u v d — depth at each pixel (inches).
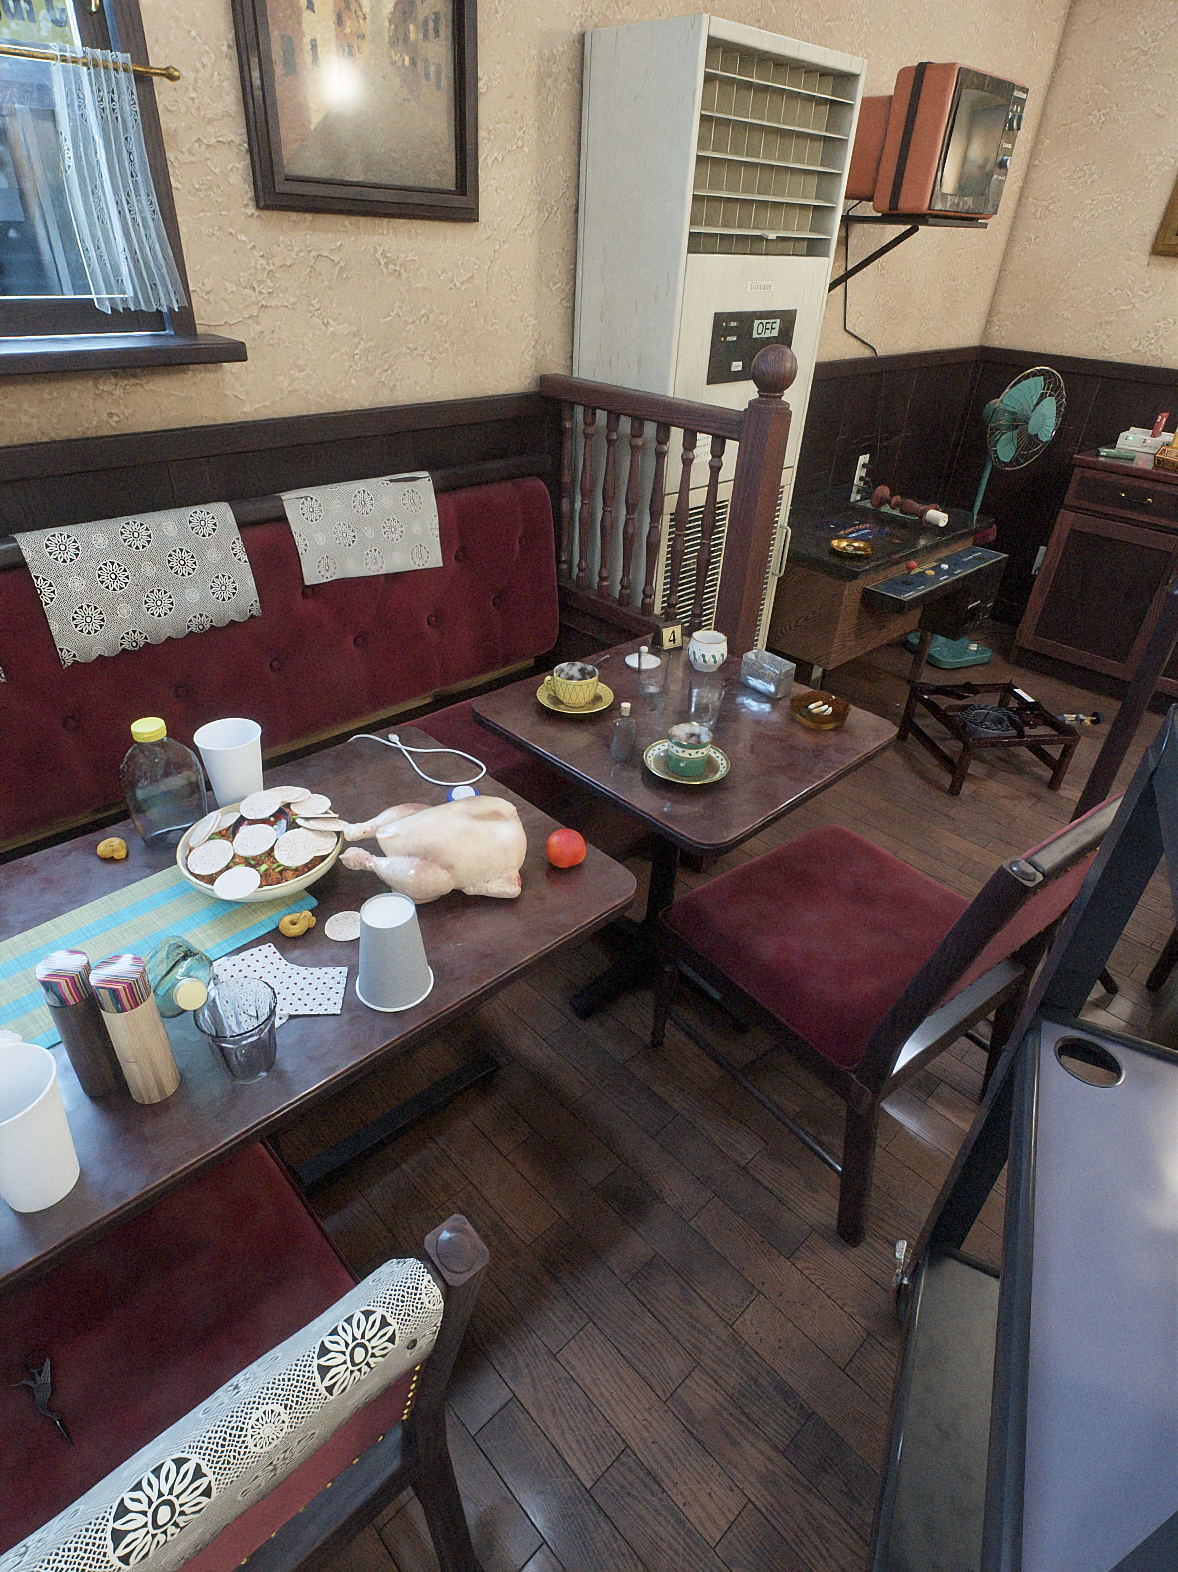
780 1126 63.57
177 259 57.78
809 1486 45.33
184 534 61.76
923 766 108.09
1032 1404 25.54
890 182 86.63
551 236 76.51
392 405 72.89
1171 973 78.82
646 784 55.35
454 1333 26.68
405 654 77.15
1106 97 116.45
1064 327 129.02
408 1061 67.07
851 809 99.27
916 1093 66.54
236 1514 21.88
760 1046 69.76
